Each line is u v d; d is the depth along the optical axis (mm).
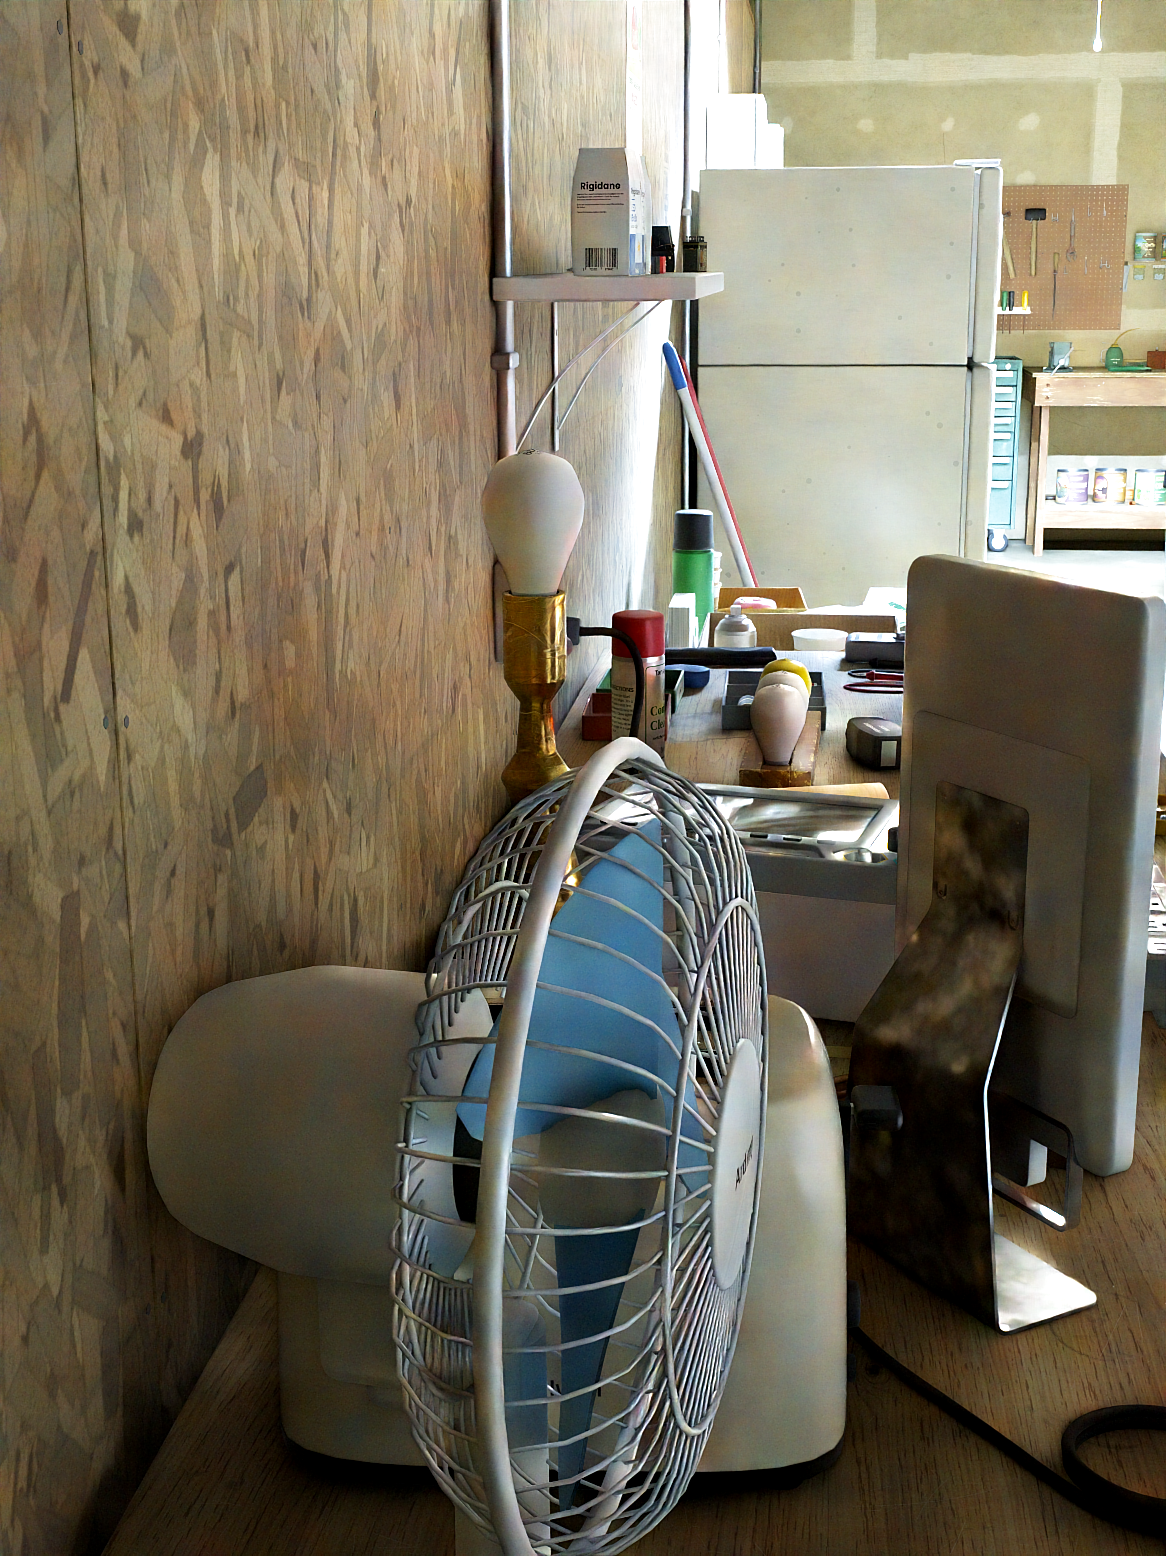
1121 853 983
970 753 1052
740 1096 628
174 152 990
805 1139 871
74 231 860
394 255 1505
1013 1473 922
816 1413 901
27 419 813
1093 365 10192
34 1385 844
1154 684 963
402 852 1585
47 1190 854
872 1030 1097
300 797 1263
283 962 1231
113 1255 938
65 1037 870
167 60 976
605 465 3044
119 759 932
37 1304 845
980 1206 1032
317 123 1268
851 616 3375
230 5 1077
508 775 1167
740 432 4789
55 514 845
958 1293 1058
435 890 1730
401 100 1518
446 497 1739
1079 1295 1073
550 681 1148
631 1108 629
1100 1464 928
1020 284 10112
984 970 1047
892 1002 1092
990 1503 900
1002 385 9811
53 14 831
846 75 9982
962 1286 1054
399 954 1582
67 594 861
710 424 4793
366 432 1425
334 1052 628
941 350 4687
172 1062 648
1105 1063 1011
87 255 875
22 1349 830
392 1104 616
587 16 2686
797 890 1441
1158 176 9929
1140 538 10380
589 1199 627
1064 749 1001
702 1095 591
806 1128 872
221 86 1064
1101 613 970
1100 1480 887
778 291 4697
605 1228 533
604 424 3017
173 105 987
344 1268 638
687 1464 628
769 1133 865
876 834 1498
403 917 1595
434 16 1638
